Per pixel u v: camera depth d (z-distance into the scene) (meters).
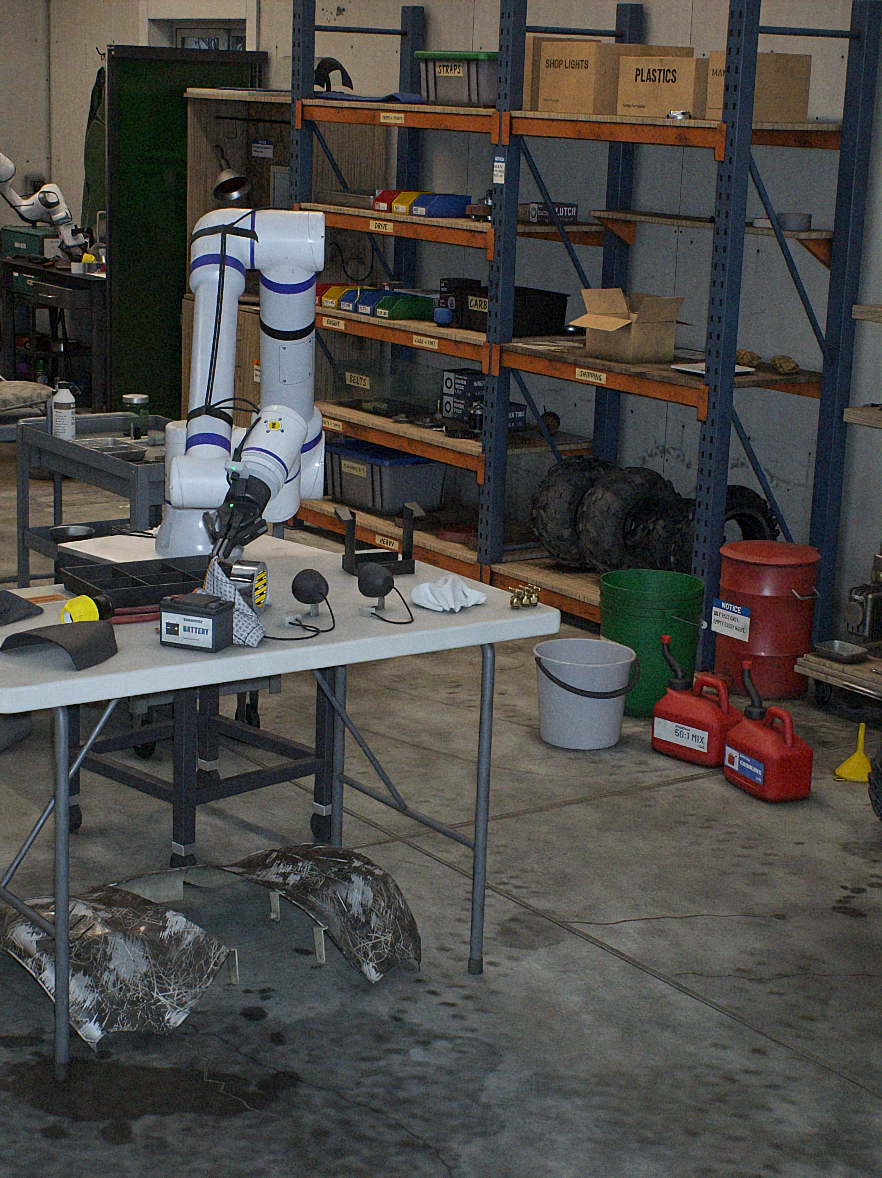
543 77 7.021
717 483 6.434
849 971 4.375
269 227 4.328
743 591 6.273
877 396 6.622
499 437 7.306
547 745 5.793
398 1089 3.791
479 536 7.420
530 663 6.607
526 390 7.363
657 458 7.490
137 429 5.864
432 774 5.515
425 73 7.595
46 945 3.984
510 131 7.059
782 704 6.265
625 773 5.581
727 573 6.321
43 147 11.112
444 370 8.038
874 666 6.125
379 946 4.241
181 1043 3.940
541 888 4.761
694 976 4.321
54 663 3.667
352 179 8.552
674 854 5.004
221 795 4.735
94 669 3.639
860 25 6.414
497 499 7.356
